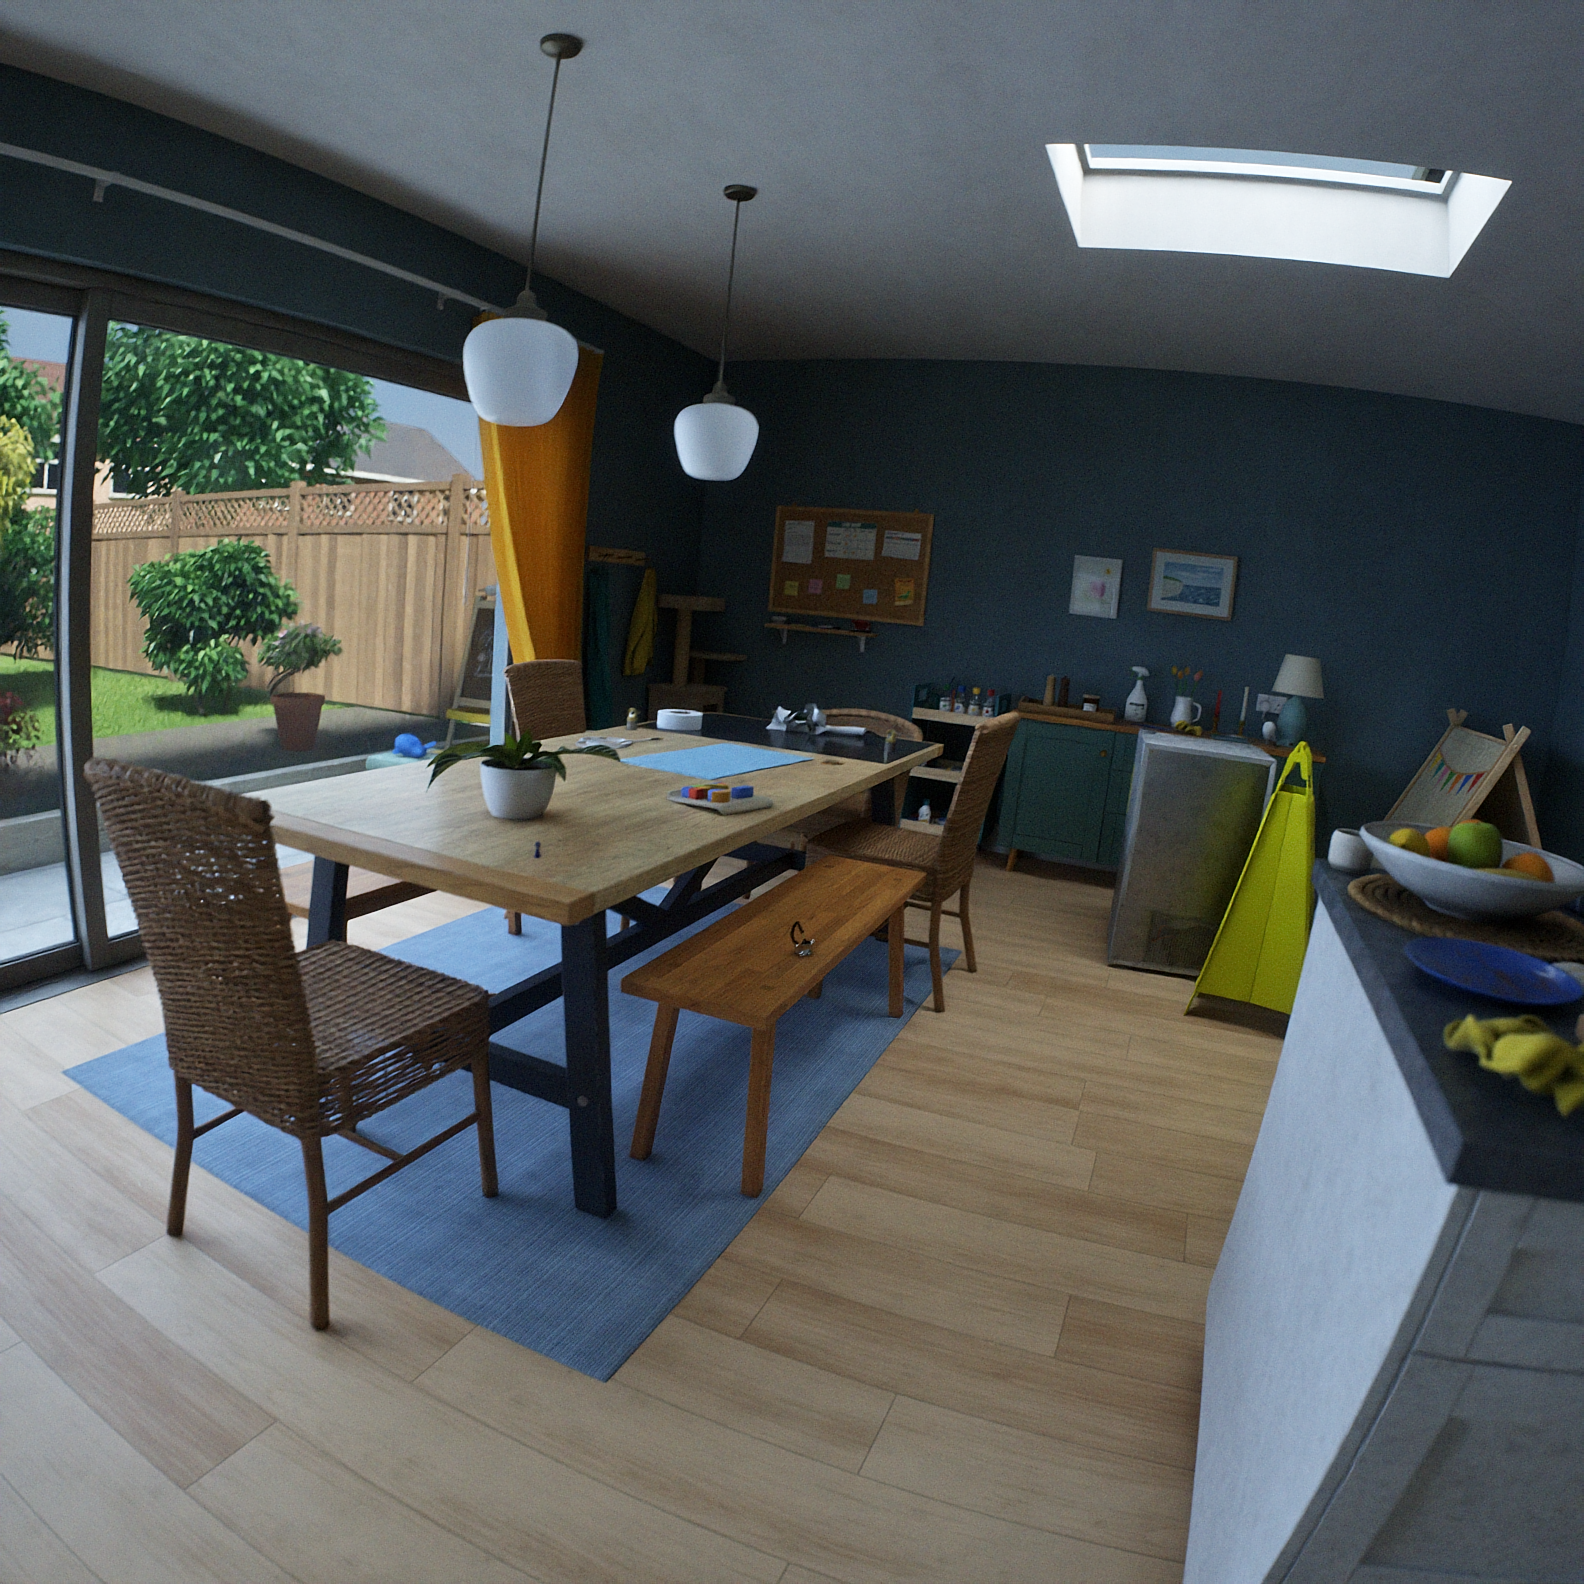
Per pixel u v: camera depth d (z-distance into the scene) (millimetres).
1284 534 4293
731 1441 1286
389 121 2299
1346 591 4218
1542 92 1393
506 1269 1619
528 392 2022
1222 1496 935
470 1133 2054
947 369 4804
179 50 1735
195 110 2073
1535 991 826
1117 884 3702
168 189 2101
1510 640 3924
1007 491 4798
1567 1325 543
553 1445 1237
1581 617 3626
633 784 2391
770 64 2009
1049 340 4202
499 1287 1568
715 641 5582
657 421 4863
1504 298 2543
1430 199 2492
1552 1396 550
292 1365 1294
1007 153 2374
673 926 2843
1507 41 1274
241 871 1213
